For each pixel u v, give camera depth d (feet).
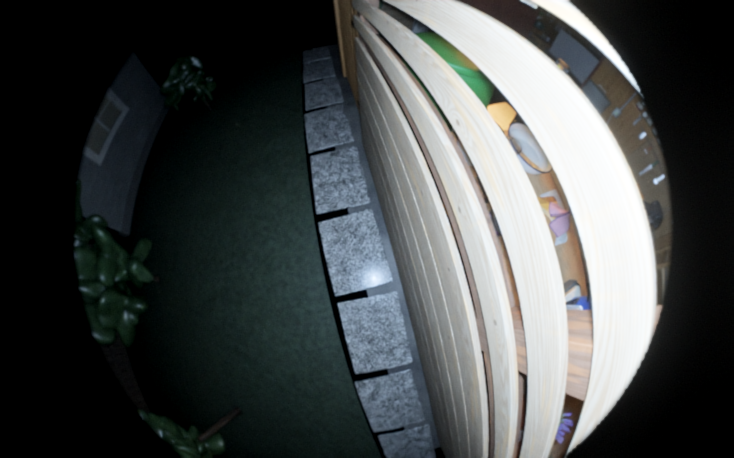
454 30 0.537
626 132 1.956
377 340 4.047
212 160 5.505
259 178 5.208
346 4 2.548
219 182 5.228
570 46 3.417
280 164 5.317
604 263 0.272
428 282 2.152
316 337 4.079
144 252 2.997
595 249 0.305
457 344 1.513
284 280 4.439
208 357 3.721
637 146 1.670
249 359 3.829
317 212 4.869
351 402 3.595
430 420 3.399
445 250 1.487
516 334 0.772
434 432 3.250
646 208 0.767
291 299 4.318
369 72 2.254
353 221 4.799
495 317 0.892
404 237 2.934
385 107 2.076
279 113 5.956
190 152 5.726
